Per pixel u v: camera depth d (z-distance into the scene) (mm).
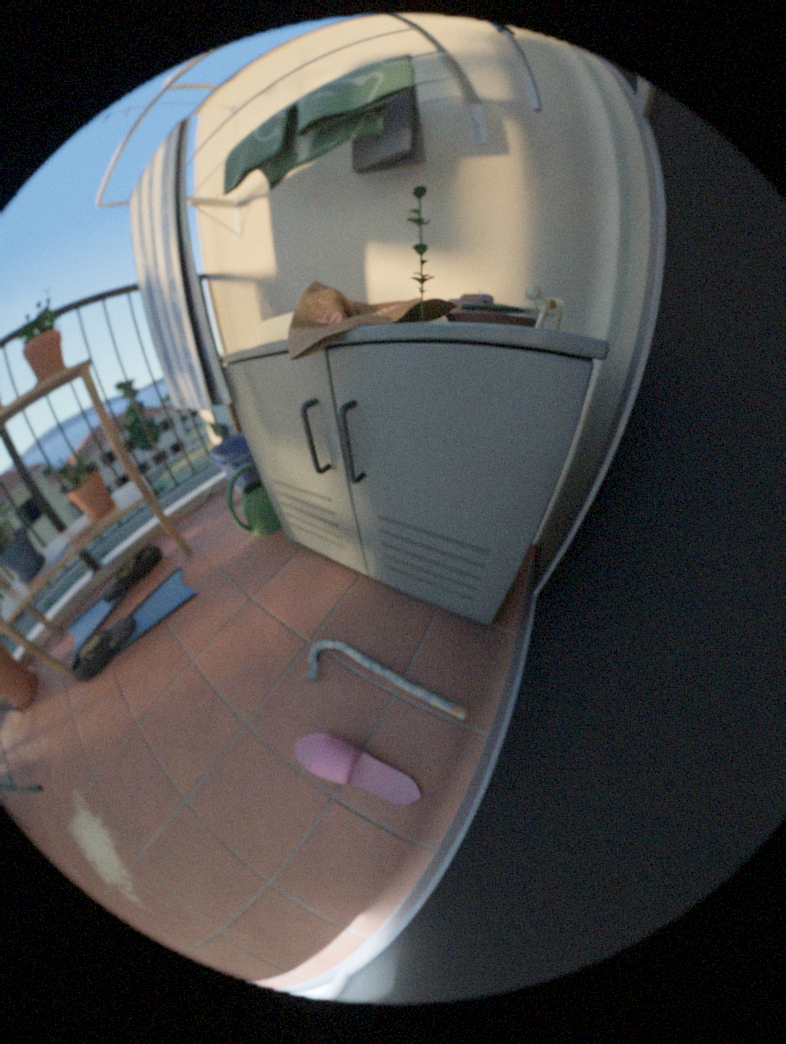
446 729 400
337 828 248
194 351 381
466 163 244
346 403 339
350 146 263
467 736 384
